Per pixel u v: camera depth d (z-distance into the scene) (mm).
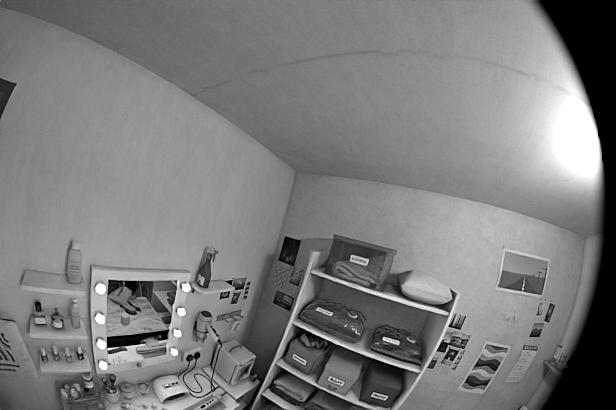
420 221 1015
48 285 406
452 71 246
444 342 700
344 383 770
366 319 1017
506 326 397
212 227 1090
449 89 301
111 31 387
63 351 473
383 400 610
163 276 846
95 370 577
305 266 1459
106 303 634
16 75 234
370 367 856
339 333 908
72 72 410
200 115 890
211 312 1197
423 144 601
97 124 551
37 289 359
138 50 506
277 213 1567
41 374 342
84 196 569
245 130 1106
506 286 491
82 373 485
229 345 1278
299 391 956
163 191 831
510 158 307
